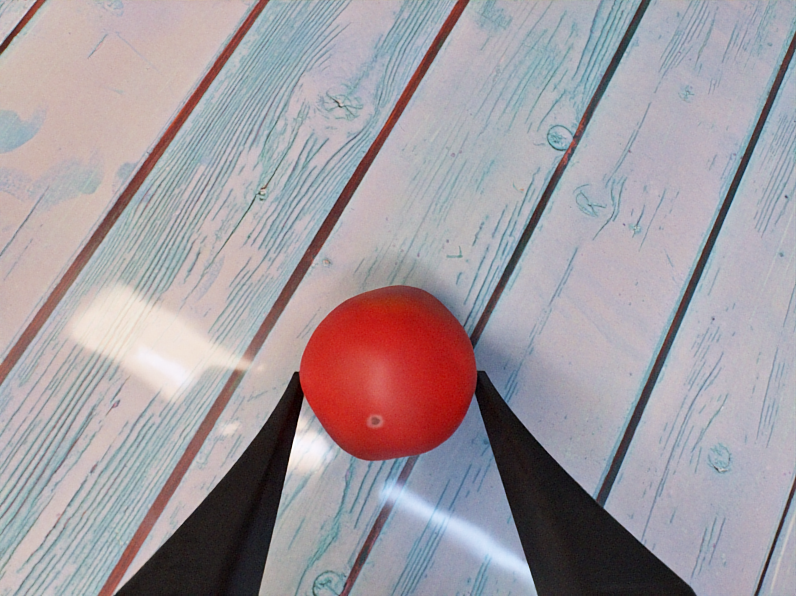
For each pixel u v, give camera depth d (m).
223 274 0.152
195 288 0.151
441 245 0.162
